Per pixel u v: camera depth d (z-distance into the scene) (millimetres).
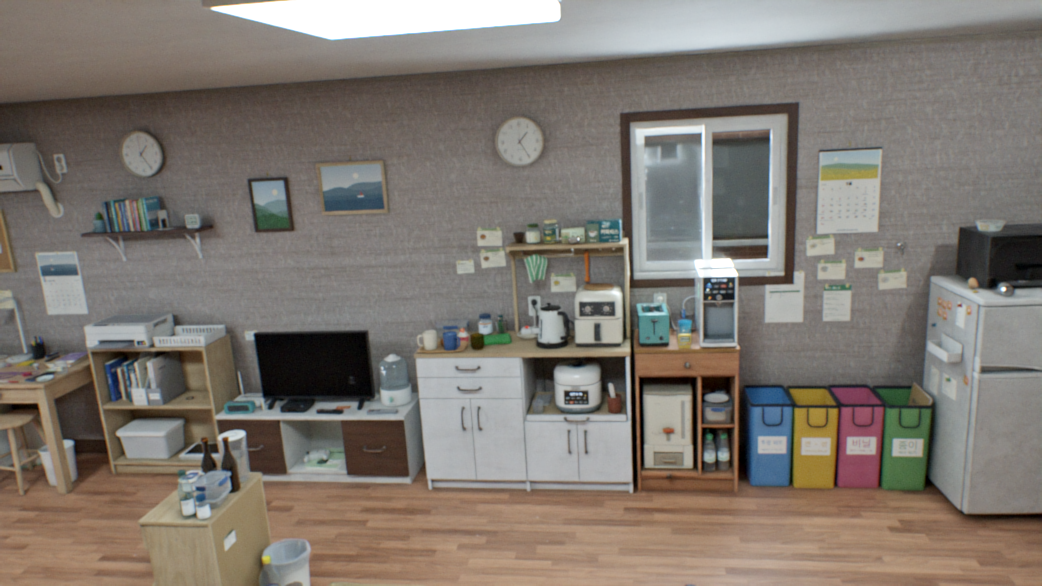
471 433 4340
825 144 4122
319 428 4970
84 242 4935
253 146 4606
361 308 4760
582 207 4401
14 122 4801
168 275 4903
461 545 3870
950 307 3876
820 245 4254
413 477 4626
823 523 3875
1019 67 3894
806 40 3648
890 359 4352
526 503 4257
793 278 4315
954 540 3659
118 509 4471
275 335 4611
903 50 3954
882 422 4101
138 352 5032
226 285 4859
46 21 1831
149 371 4789
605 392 4572
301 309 4822
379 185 4537
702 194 4337
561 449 4282
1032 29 3790
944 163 4057
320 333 4563
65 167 4813
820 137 4117
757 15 2548
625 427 4193
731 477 4220
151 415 5137
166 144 4686
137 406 4812
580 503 4222
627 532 3900
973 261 3828
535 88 4277
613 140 4283
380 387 4635
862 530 3791
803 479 4225
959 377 3810
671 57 4101
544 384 4652
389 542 3939
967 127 3998
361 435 4519
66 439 5328
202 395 4936
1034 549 3549
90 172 4807
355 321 4787
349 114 4470
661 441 4261
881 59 3980
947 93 3973
